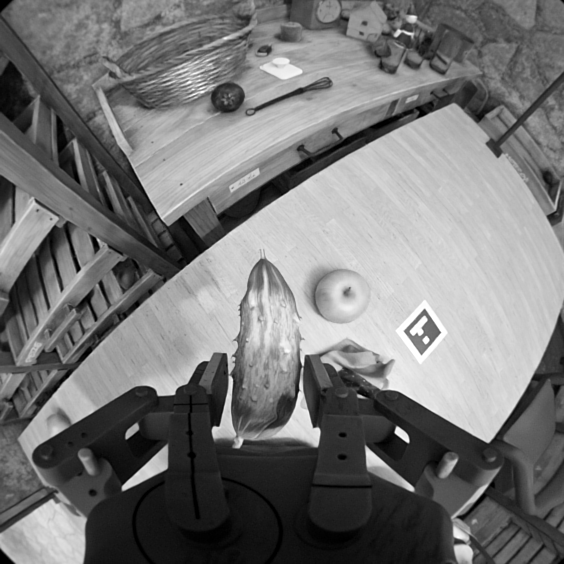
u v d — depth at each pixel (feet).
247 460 0.180
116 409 0.208
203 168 1.319
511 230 1.482
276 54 1.607
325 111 1.431
